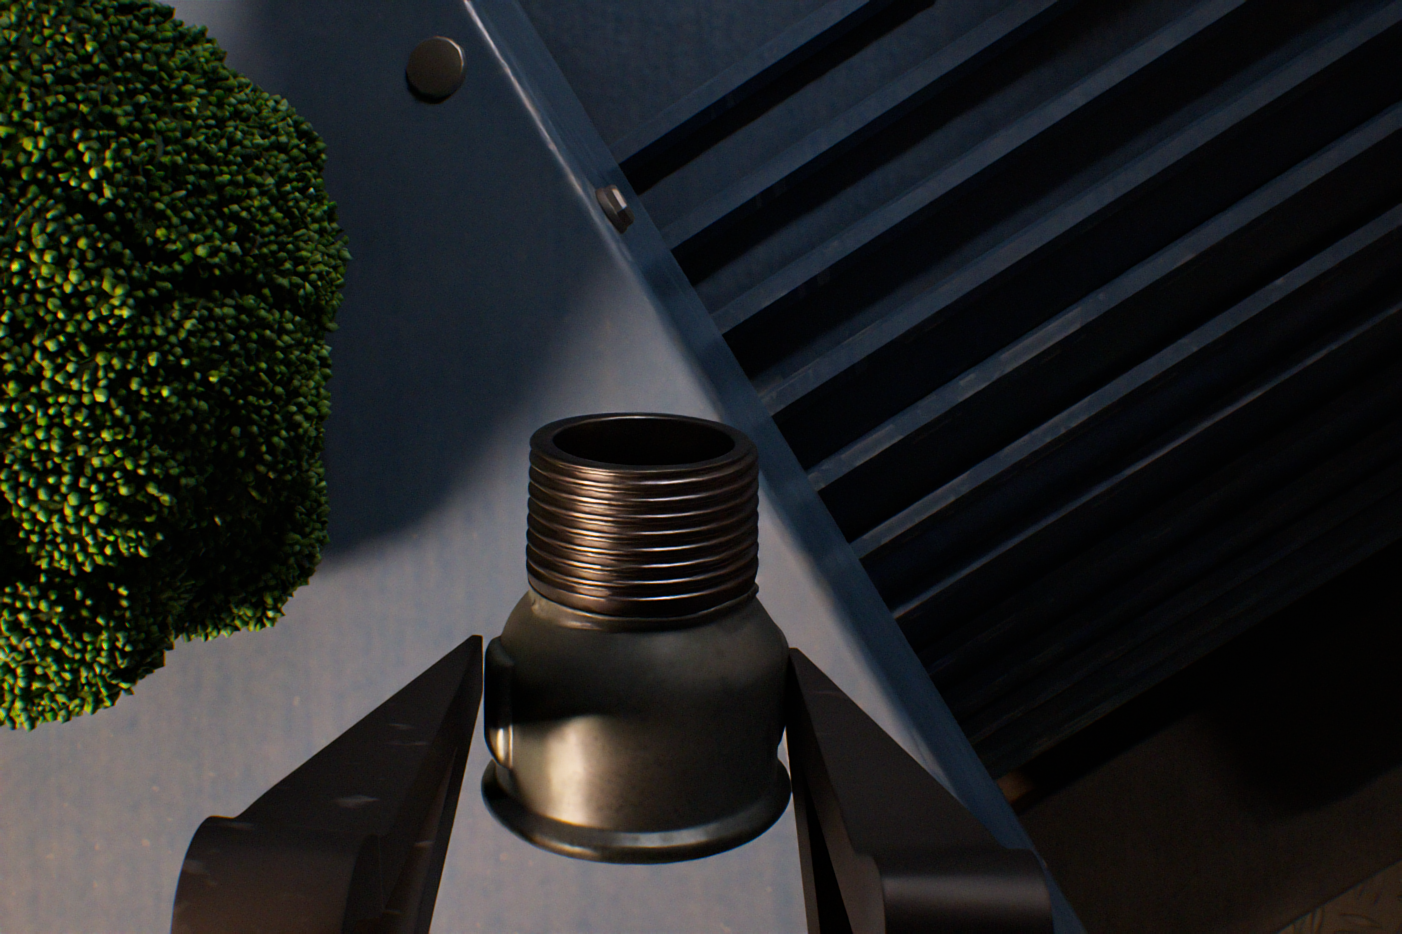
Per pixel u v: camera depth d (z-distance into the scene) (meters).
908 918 0.220
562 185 0.389
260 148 0.330
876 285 0.604
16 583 0.311
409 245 0.393
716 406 0.380
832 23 0.583
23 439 0.298
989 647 0.688
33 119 0.296
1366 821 1.021
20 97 0.296
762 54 0.586
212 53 0.333
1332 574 0.785
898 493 0.633
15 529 0.304
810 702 0.274
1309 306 0.631
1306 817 1.026
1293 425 0.655
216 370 0.312
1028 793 1.167
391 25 0.399
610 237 0.387
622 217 0.391
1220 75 0.593
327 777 0.248
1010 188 0.598
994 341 0.615
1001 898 0.221
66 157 0.297
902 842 0.240
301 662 0.388
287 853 0.221
